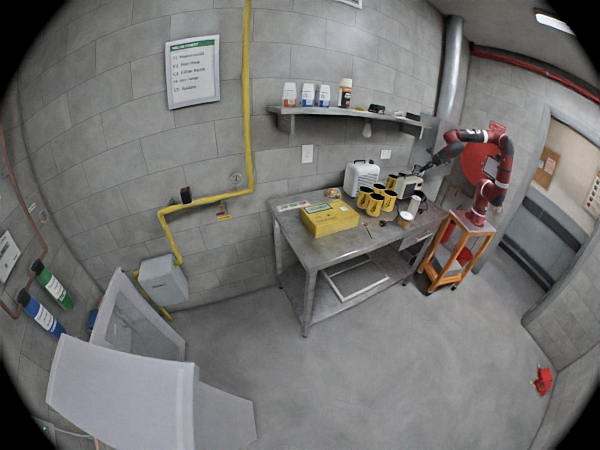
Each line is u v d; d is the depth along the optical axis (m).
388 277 1.545
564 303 0.674
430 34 0.857
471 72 1.181
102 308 0.483
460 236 2.015
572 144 0.710
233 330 1.375
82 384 0.189
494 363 0.970
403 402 0.927
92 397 0.180
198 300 1.458
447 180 2.026
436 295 1.673
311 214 0.981
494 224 1.543
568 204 1.000
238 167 1.023
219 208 1.110
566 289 0.676
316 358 1.247
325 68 0.865
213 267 1.339
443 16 0.740
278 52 0.724
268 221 1.330
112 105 0.494
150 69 0.505
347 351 1.291
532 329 1.026
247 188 1.048
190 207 0.931
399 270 1.665
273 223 1.310
